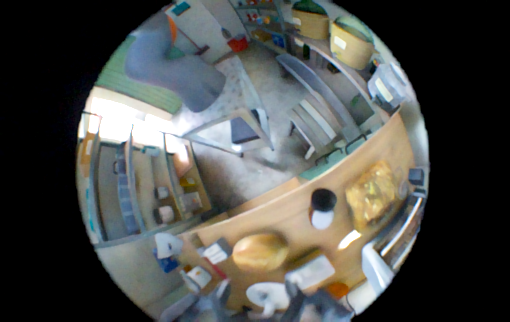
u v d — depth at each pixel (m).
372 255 0.100
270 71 1.185
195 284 0.234
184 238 0.367
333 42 0.286
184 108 0.495
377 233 0.145
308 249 0.223
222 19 0.704
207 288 0.334
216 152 1.371
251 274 0.267
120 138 1.417
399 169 0.125
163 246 0.343
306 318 0.120
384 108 0.274
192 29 0.677
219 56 1.480
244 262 0.196
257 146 0.987
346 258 0.176
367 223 0.128
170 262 0.341
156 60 0.141
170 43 0.140
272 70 1.176
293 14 0.262
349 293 0.120
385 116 0.290
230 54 1.445
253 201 1.083
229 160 1.304
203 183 1.306
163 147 0.949
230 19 0.749
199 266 0.333
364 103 0.574
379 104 0.292
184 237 0.366
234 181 1.273
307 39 0.449
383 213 0.103
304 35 0.438
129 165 0.514
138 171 0.835
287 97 1.110
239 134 0.921
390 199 0.091
